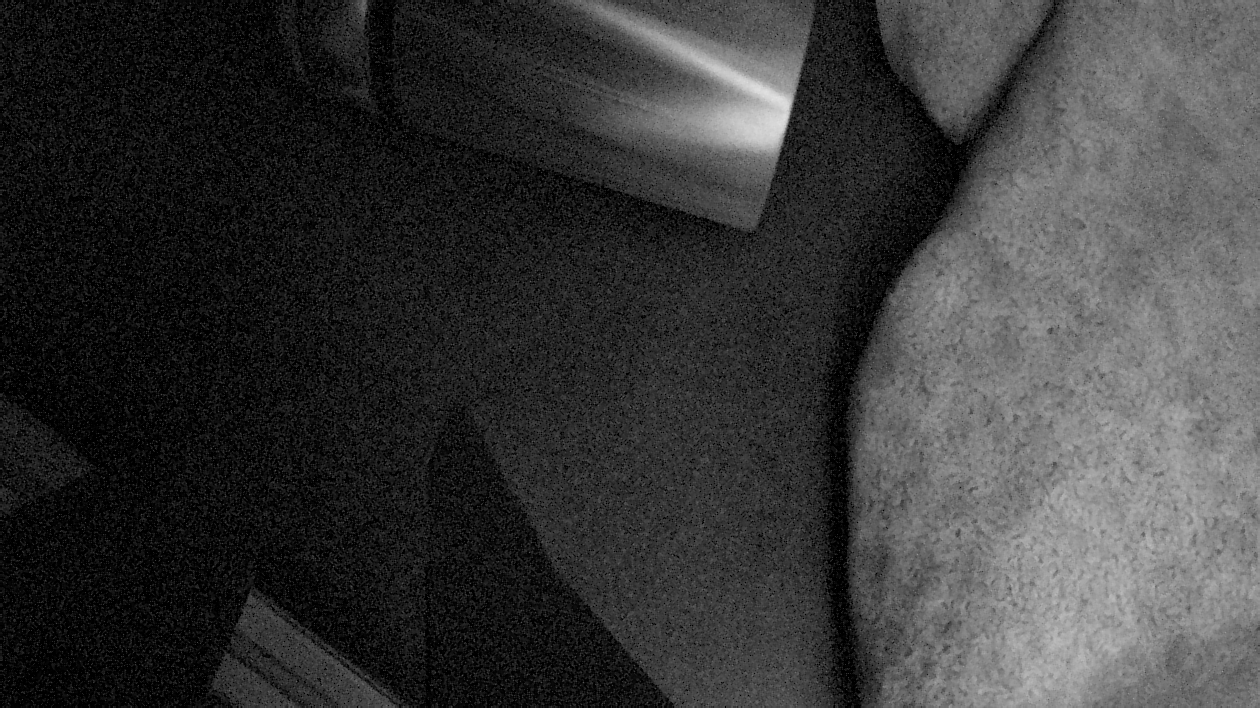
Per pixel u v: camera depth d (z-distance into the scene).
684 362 0.302
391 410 0.273
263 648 0.240
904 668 0.272
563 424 0.288
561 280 0.292
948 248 0.297
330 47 0.237
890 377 0.292
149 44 0.263
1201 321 0.311
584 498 0.288
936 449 0.286
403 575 0.269
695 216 0.308
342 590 0.264
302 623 0.257
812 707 0.303
